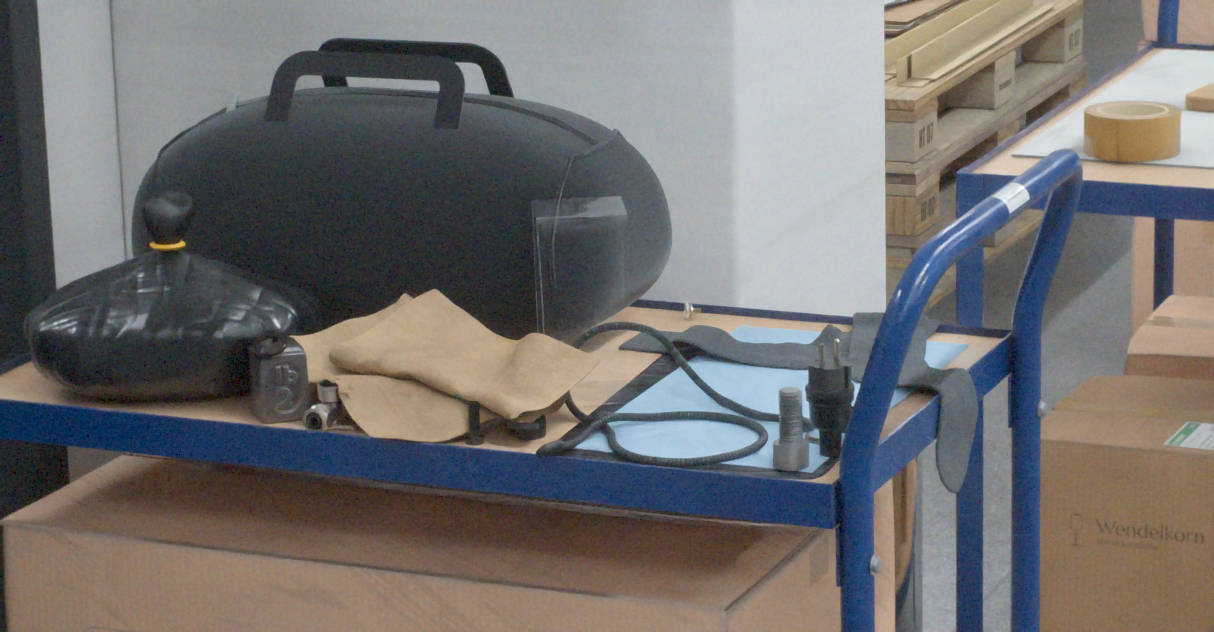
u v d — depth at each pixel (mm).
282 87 3211
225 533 3086
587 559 2991
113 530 3102
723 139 3361
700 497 2806
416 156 3127
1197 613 3971
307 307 3099
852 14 3642
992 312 6591
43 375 3074
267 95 3278
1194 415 4068
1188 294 6085
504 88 3257
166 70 3597
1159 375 4348
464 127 3142
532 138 3133
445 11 3449
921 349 3160
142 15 3592
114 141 3639
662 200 3222
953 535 5293
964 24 6897
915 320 2711
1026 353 3175
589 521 3094
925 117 6497
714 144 3367
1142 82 4379
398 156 3133
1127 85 4362
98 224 3622
